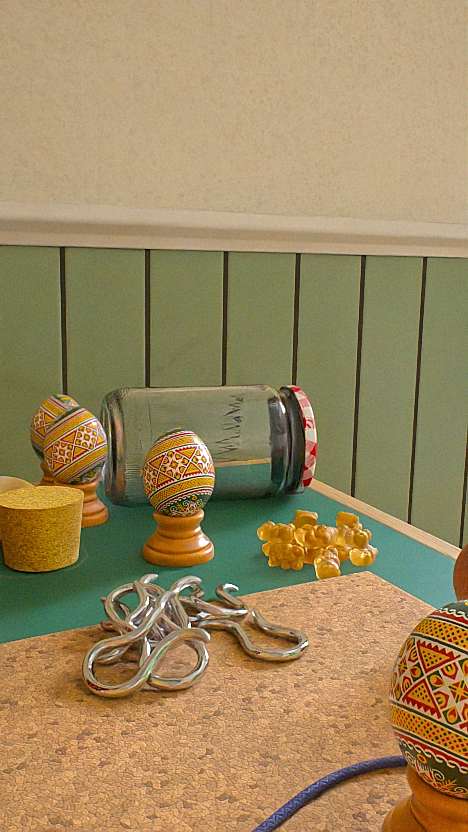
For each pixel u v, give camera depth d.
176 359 0.941
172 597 0.367
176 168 0.907
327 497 0.623
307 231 0.961
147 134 0.886
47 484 0.594
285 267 0.981
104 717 0.305
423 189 1.054
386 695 0.325
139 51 0.867
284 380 1.008
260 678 0.337
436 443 1.130
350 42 0.972
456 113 1.055
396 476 1.110
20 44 0.815
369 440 1.080
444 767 0.210
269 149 0.951
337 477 1.068
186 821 0.249
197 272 0.933
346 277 1.021
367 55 0.985
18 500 0.463
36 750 0.284
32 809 0.253
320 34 0.954
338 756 0.284
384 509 1.111
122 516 0.566
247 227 0.926
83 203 0.870
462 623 0.215
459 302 1.104
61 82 0.839
